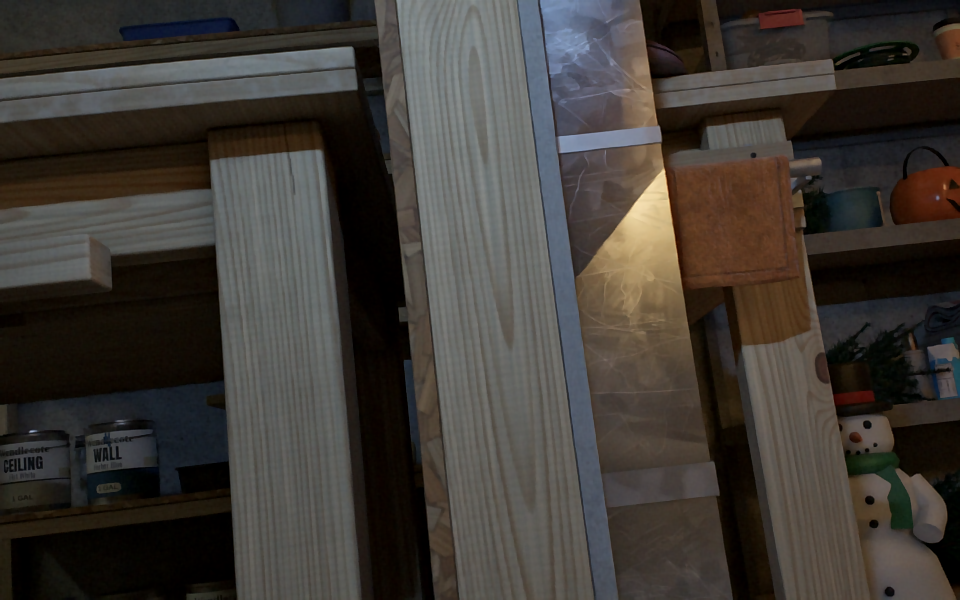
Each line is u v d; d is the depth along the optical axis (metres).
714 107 1.083
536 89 0.703
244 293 0.740
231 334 0.734
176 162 0.784
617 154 0.751
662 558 0.695
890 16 2.934
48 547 2.580
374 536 1.407
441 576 0.637
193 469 2.322
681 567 0.694
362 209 1.028
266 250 0.747
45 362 1.074
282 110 0.747
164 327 0.958
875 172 2.841
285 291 0.741
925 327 2.655
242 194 0.754
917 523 1.911
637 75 0.763
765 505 1.040
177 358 1.154
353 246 1.072
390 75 0.701
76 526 2.248
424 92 0.700
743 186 1.000
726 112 1.104
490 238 0.681
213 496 2.265
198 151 0.786
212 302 0.884
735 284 0.978
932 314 2.614
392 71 0.702
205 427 2.650
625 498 0.701
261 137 0.763
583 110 0.757
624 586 0.691
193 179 0.782
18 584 2.530
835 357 2.450
